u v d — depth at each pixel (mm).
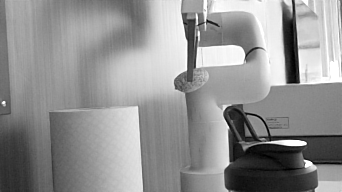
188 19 781
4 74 612
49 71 719
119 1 925
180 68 1180
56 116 603
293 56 2776
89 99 811
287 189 417
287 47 2620
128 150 609
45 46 714
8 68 619
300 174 422
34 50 691
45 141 700
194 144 911
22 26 671
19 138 652
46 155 700
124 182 601
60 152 599
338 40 5657
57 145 604
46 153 701
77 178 587
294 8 2480
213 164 897
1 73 607
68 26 769
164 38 1105
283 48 2514
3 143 624
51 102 718
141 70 990
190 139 923
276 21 2390
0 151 618
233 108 510
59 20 749
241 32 1031
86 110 589
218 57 1456
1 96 605
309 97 1412
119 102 901
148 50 1026
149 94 1017
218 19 1051
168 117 1098
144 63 1005
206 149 898
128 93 934
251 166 436
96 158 586
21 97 660
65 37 760
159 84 1065
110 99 872
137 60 977
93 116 587
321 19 4918
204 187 877
